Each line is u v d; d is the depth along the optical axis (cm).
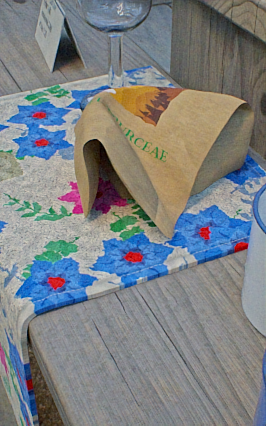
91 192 45.9
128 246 45.5
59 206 49.2
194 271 44.0
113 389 36.4
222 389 36.4
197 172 47.6
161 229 44.1
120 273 43.3
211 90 67.4
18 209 48.5
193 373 37.3
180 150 48.5
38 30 74.2
